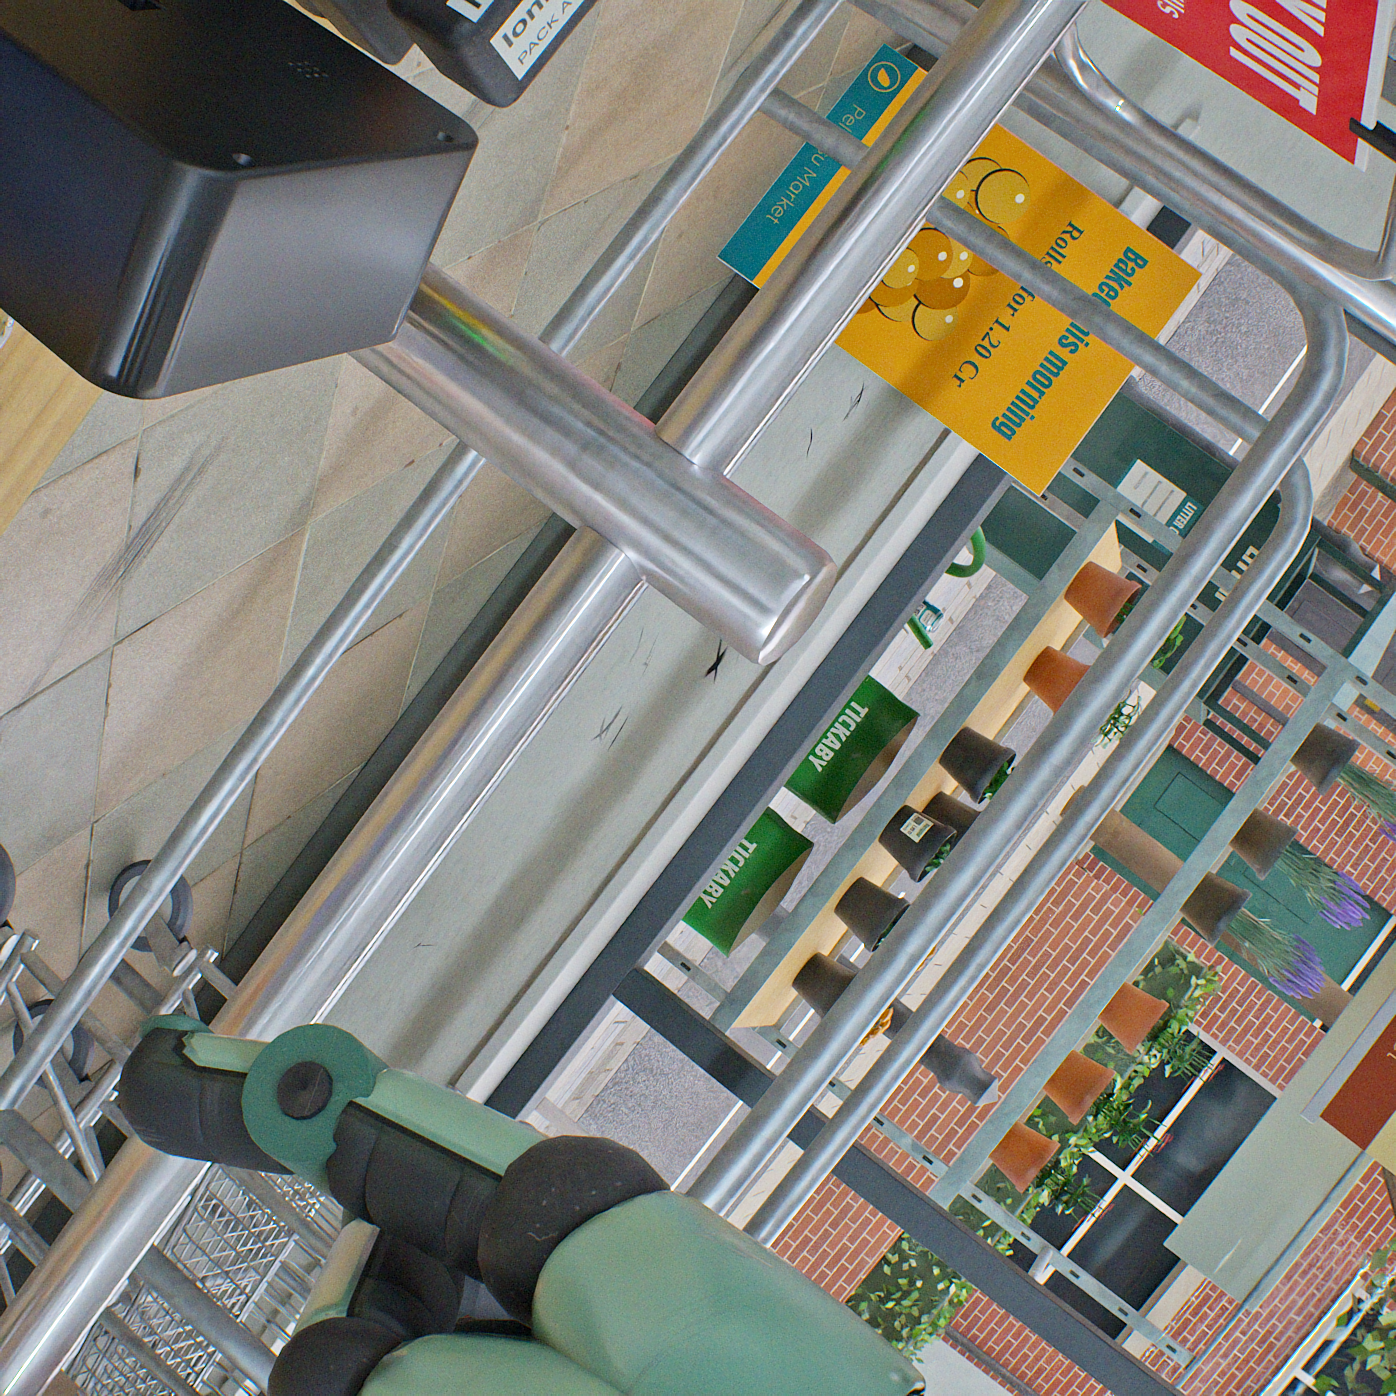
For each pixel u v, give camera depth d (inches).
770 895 151.91
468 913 129.70
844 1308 7.06
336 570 112.45
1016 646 139.14
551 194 105.56
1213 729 218.70
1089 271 125.25
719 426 30.61
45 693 95.36
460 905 129.88
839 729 149.87
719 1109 343.19
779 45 86.28
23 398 28.84
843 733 149.79
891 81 126.74
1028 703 157.96
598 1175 7.43
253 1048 8.23
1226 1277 130.82
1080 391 125.03
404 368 31.65
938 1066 229.98
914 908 80.28
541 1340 7.11
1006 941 106.26
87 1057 111.91
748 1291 6.91
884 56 126.84
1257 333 303.41
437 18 24.28
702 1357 6.69
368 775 132.02
